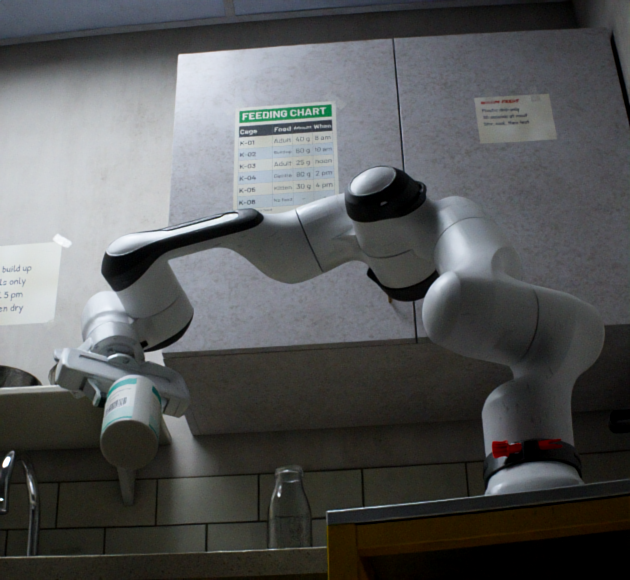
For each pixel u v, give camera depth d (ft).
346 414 7.937
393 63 8.297
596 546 4.436
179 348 7.256
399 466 7.899
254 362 7.350
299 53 8.419
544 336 5.160
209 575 5.412
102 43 10.154
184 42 10.069
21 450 7.213
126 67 9.978
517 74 8.158
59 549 7.770
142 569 5.451
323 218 6.279
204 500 7.877
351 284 7.389
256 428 8.081
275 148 7.987
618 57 8.208
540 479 4.494
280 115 8.132
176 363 7.345
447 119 7.998
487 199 7.633
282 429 8.100
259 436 8.113
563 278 7.283
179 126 8.162
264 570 5.404
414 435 8.021
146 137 9.556
